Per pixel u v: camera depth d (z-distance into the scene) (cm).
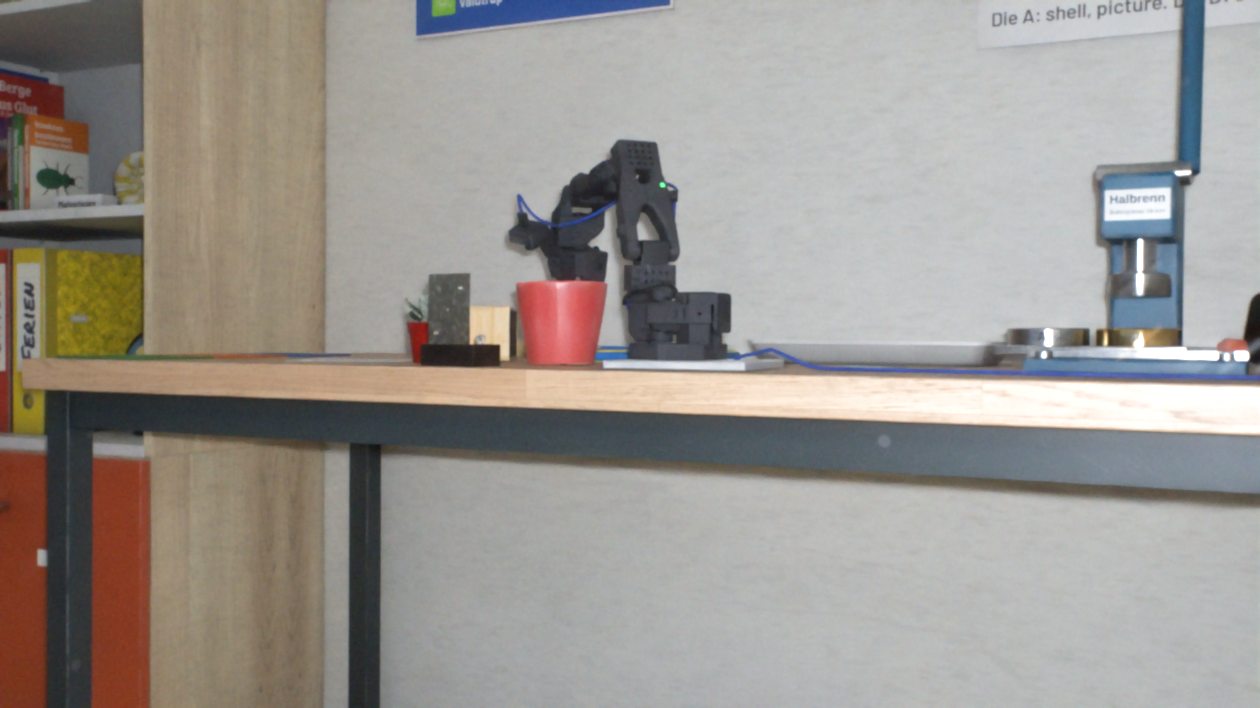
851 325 185.1
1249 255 161.6
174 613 197.9
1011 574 175.2
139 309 230.3
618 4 200.8
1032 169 173.4
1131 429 102.5
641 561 201.0
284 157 218.8
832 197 186.2
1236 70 162.0
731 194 193.4
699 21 195.4
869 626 184.4
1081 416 104.2
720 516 194.8
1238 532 162.5
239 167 209.2
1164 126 165.9
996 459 110.7
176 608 198.3
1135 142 167.5
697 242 196.0
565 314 142.2
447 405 136.8
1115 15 167.7
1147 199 123.0
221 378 146.7
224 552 207.3
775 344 160.0
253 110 211.9
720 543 194.8
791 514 189.6
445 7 215.7
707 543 195.8
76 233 233.4
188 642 200.6
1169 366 117.7
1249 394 98.6
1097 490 170.1
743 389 117.6
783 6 189.3
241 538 210.7
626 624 202.3
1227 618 163.2
